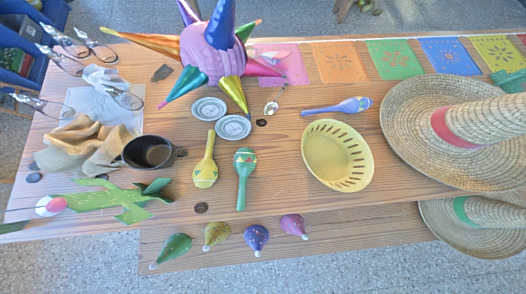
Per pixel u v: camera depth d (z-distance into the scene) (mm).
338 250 618
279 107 471
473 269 1005
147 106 458
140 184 381
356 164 401
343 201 397
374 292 951
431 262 1008
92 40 427
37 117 437
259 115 461
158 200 384
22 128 1185
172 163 411
